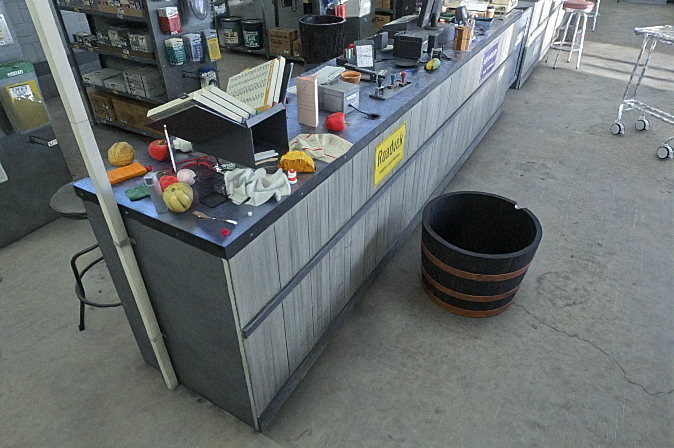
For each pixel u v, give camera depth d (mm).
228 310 1496
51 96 5217
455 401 2000
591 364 2155
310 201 1679
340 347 2248
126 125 4298
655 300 2499
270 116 1802
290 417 1942
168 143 1602
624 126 4234
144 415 1954
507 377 2099
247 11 6562
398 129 2258
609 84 5481
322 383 2079
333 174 1779
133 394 2039
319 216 1779
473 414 1948
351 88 2094
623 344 2252
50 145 2753
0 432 1895
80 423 1926
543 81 5589
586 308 2454
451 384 2071
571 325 2355
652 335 2297
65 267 2761
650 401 1994
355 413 1956
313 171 1662
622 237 2972
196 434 1883
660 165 3783
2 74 2512
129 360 2192
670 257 2802
